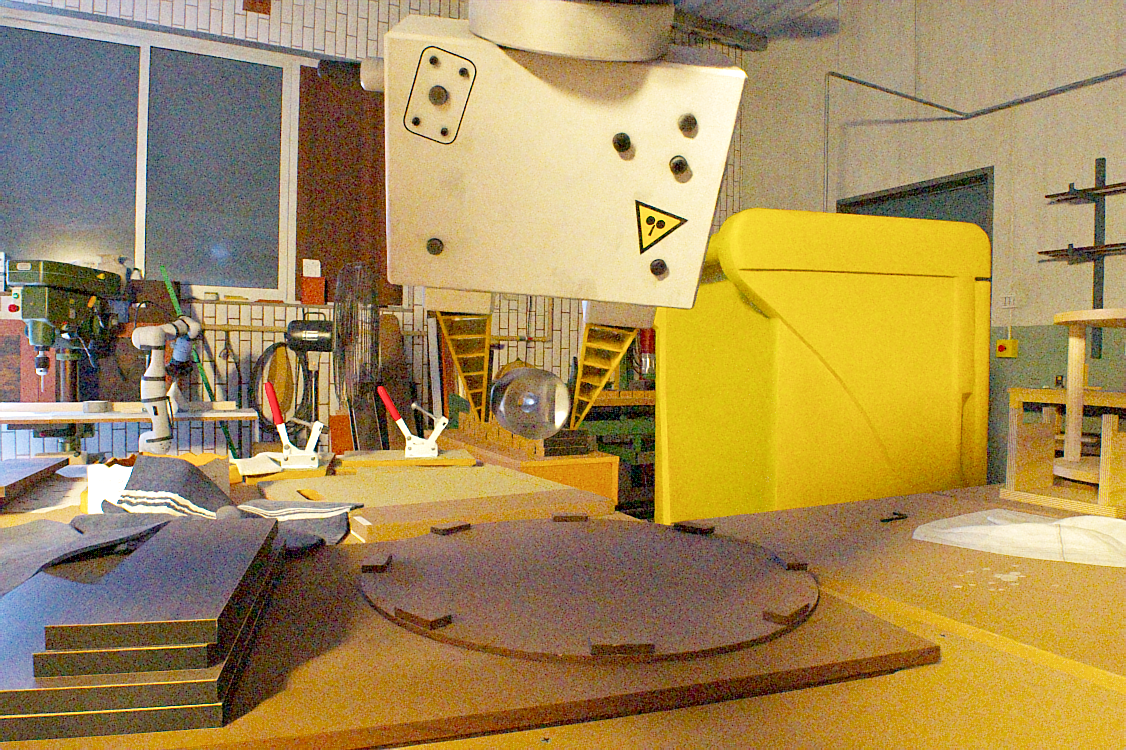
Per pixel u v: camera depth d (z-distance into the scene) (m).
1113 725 0.464
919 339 1.664
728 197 5.950
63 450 3.259
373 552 0.793
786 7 5.232
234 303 4.248
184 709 0.401
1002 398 4.051
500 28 0.214
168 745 0.385
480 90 0.227
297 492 1.156
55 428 3.039
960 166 4.273
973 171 4.196
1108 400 3.169
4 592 0.598
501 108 0.231
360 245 4.695
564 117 0.233
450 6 4.798
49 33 3.875
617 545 0.822
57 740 0.383
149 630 0.410
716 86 0.229
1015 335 3.984
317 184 4.555
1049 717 0.478
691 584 0.682
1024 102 3.917
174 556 0.545
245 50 4.313
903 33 4.610
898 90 4.654
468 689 0.468
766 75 5.750
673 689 0.476
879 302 1.634
